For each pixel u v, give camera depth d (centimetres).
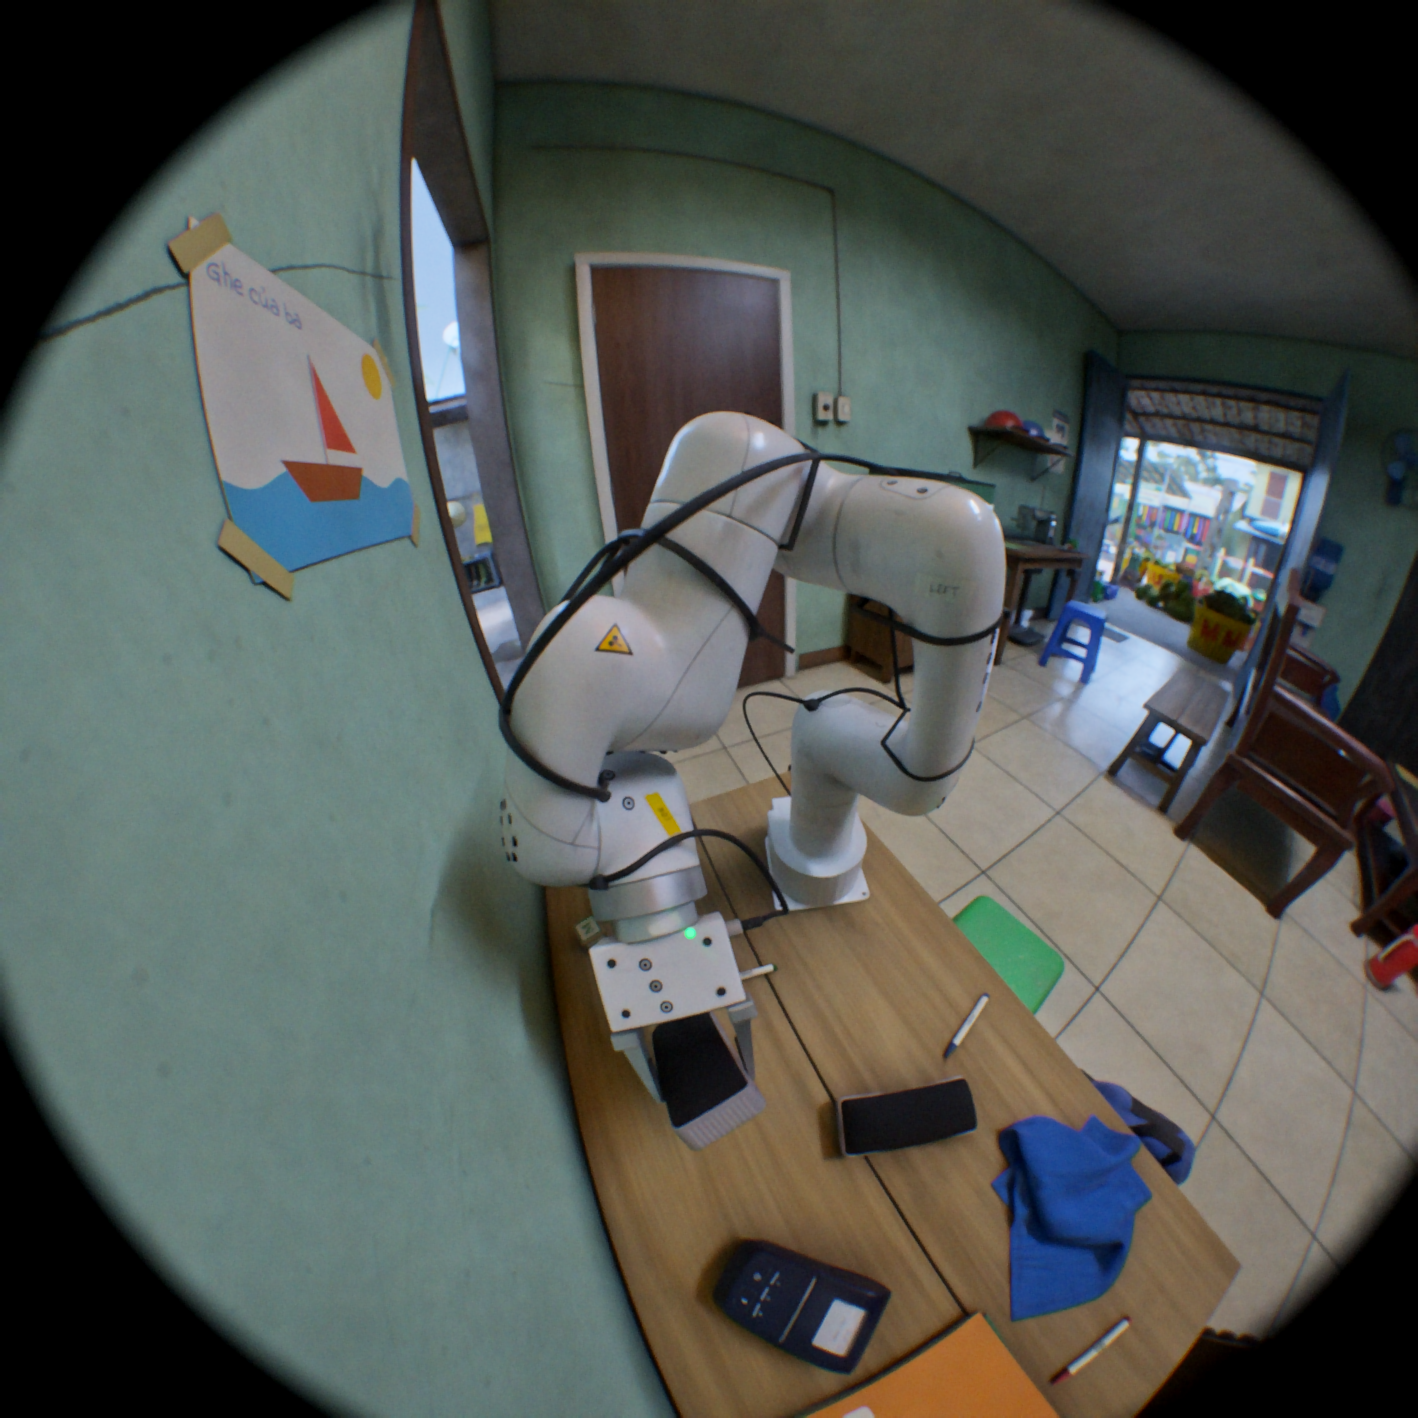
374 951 15.0
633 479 137.3
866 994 37.5
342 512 18.8
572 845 18.4
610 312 97.3
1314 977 38.7
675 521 10.5
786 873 46.4
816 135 66.8
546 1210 14.7
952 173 77.9
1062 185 59.8
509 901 38.3
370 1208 5.3
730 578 18.4
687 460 16.7
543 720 16.1
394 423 26.0
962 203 97.5
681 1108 16.7
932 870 110.6
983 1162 20.5
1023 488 225.7
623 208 74.8
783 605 196.2
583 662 15.9
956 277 126.4
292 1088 6.0
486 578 528.1
